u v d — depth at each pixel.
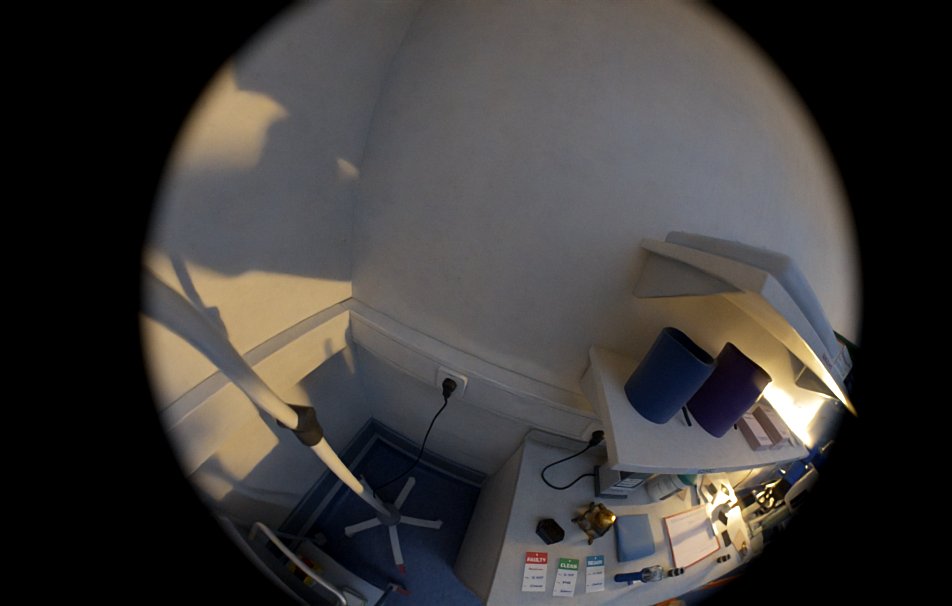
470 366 0.515
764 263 0.101
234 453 0.163
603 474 0.485
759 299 0.102
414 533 0.646
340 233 0.471
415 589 0.346
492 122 0.338
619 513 0.382
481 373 0.504
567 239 0.396
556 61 0.251
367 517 0.623
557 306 0.452
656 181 0.305
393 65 0.300
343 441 0.687
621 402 0.299
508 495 0.496
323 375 0.538
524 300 0.465
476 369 0.512
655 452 0.207
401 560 0.436
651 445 0.219
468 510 0.870
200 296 0.127
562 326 0.466
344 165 0.381
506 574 0.220
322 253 0.433
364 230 0.500
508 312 0.485
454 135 0.363
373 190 0.451
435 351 0.523
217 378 0.157
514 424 0.632
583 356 0.481
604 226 0.368
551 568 0.238
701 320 0.370
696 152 0.250
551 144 0.333
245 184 0.165
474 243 0.445
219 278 0.166
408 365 0.554
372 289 0.567
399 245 0.490
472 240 0.443
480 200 0.407
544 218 0.392
